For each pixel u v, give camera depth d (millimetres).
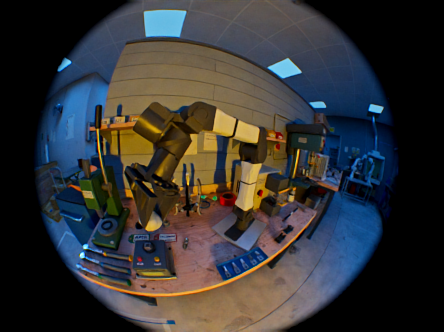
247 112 834
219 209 642
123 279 102
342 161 2360
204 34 862
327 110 2388
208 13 430
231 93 742
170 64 515
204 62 597
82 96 794
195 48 531
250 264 269
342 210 1218
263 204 615
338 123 2350
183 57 529
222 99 727
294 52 846
